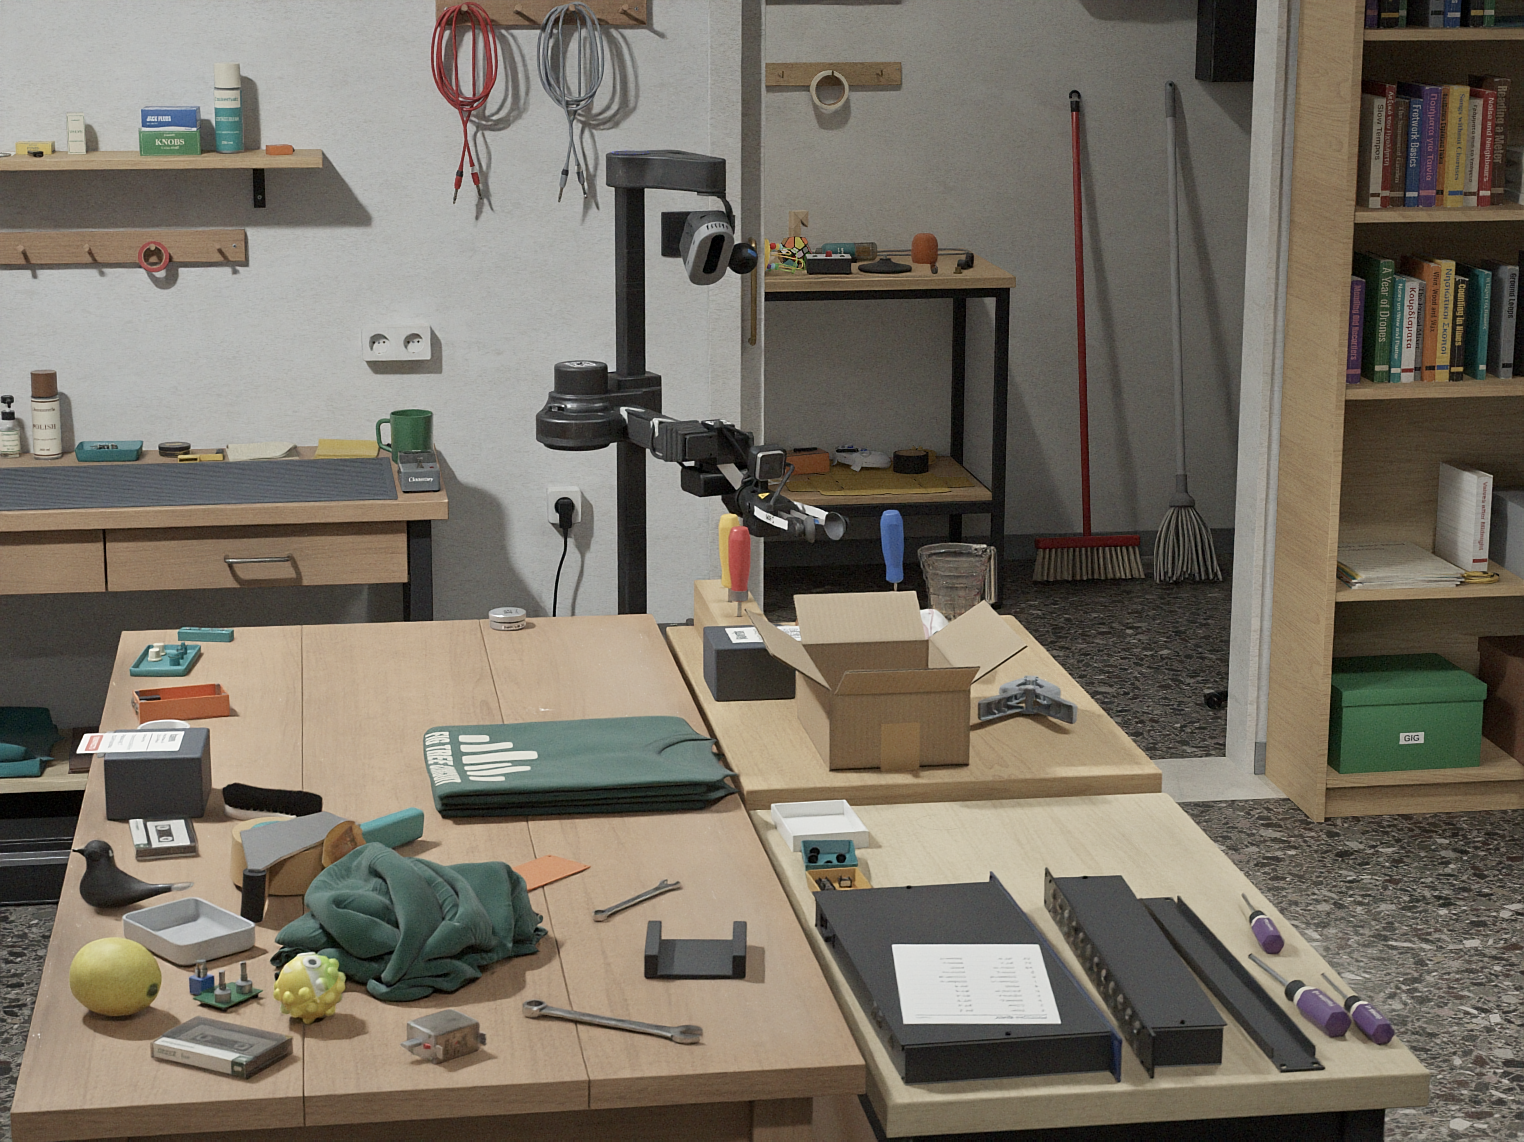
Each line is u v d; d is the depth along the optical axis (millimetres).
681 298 5813
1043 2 7824
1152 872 3349
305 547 5264
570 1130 2741
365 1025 2792
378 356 5712
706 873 3218
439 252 5722
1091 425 8109
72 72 5545
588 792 3409
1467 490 5958
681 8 5685
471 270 5739
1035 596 7738
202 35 5565
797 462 7757
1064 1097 2744
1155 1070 2796
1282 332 6013
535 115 5690
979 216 7929
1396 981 5062
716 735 3828
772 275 7373
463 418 5803
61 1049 2734
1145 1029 2791
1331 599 5801
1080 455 8124
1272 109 5903
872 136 7837
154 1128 2619
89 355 5668
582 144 5716
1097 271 8012
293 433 5760
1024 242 7964
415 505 5254
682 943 2993
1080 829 3498
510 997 2863
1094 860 3389
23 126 5554
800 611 3898
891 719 3642
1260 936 3105
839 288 7305
